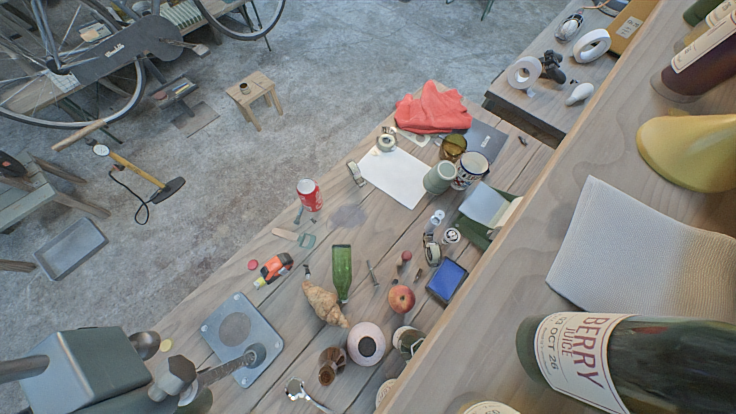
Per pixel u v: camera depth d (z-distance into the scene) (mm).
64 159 1789
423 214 726
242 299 614
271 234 696
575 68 991
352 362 572
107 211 1604
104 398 227
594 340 133
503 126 865
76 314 1375
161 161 1790
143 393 255
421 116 821
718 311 194
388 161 794
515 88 942
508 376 187
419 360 191
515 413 144
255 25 2451
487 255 232
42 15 954
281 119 1963
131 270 1475
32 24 1810
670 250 223
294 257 670
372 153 802
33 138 1862
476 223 661
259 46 2322
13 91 1448
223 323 591
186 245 1540
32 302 1397
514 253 225
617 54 1007
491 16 2555
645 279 213
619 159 269
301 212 713
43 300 1402
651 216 236
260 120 1956
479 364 190
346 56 2278
